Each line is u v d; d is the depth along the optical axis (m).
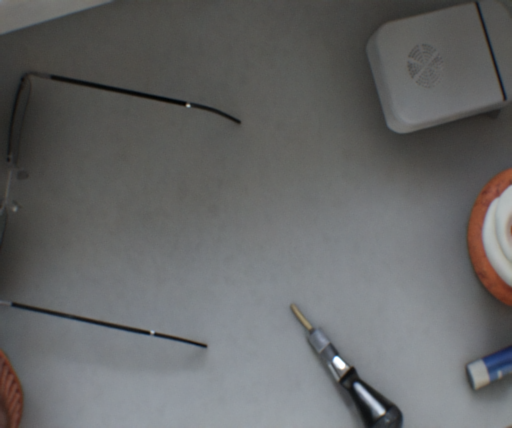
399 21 0.668
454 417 0.686
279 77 0.713
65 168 0.702
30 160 0.702
